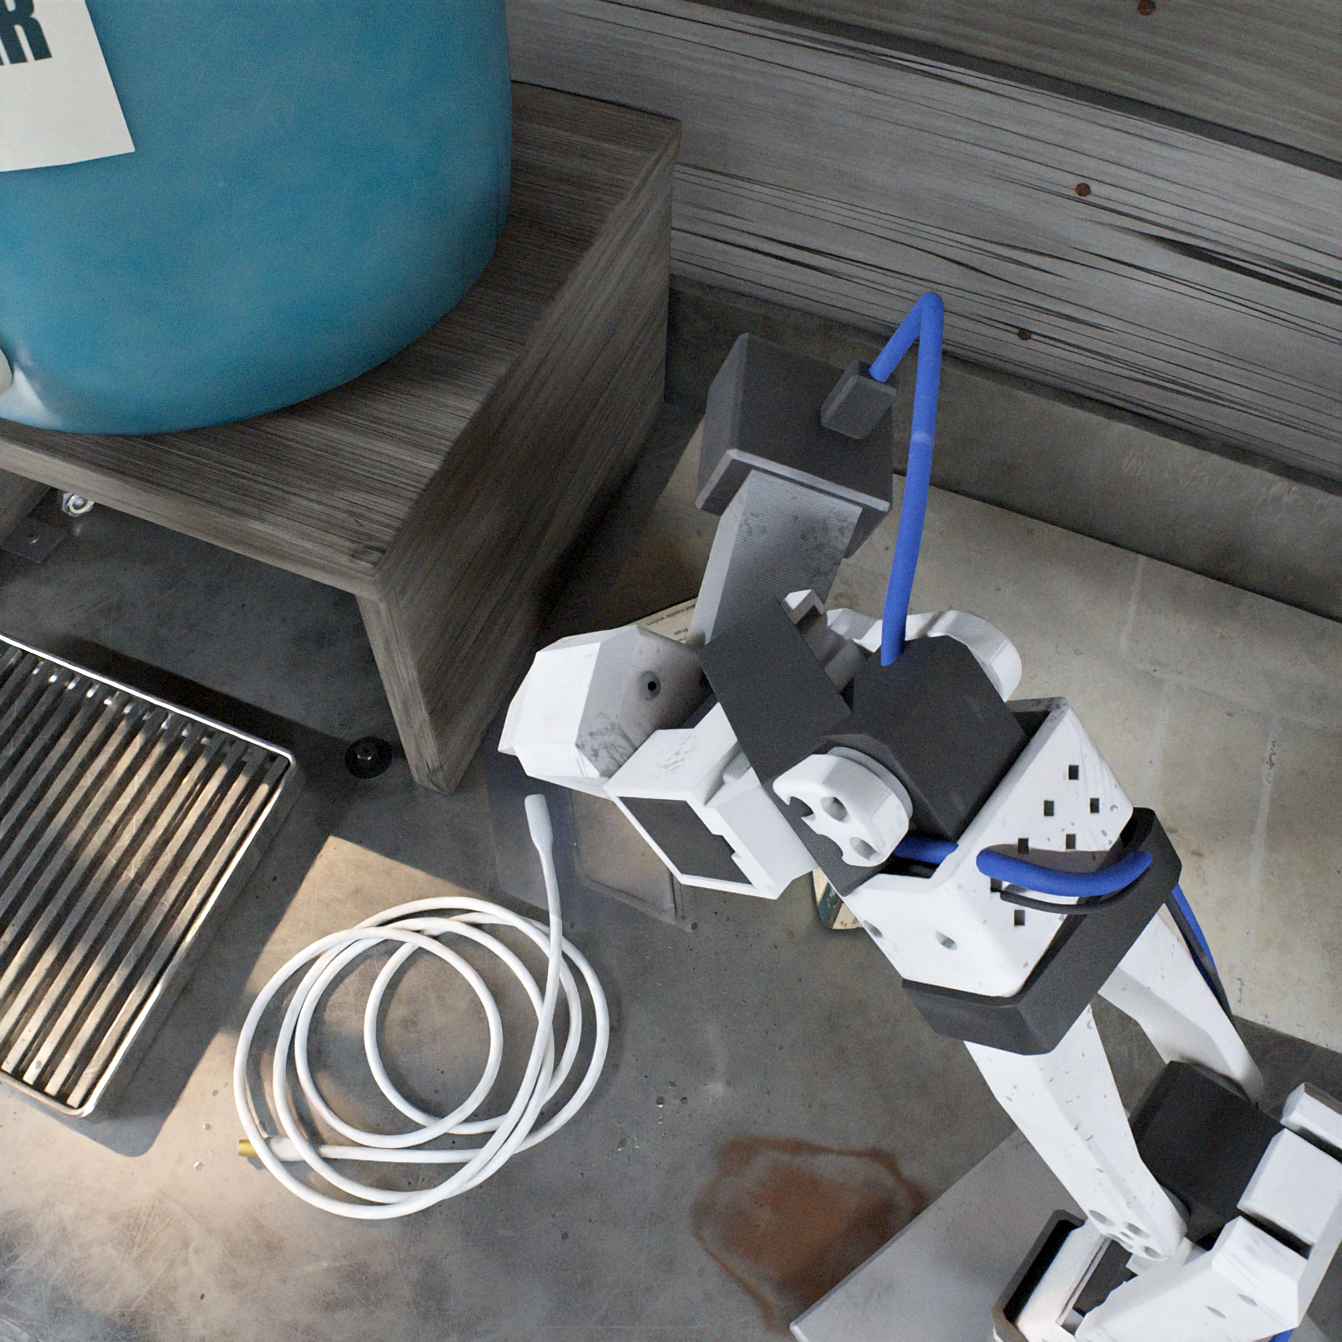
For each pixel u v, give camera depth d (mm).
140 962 528
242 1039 523
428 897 567
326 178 381
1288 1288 238
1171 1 448
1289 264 519
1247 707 630
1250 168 491
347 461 445
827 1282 481
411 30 369
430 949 546
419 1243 486
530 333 483
